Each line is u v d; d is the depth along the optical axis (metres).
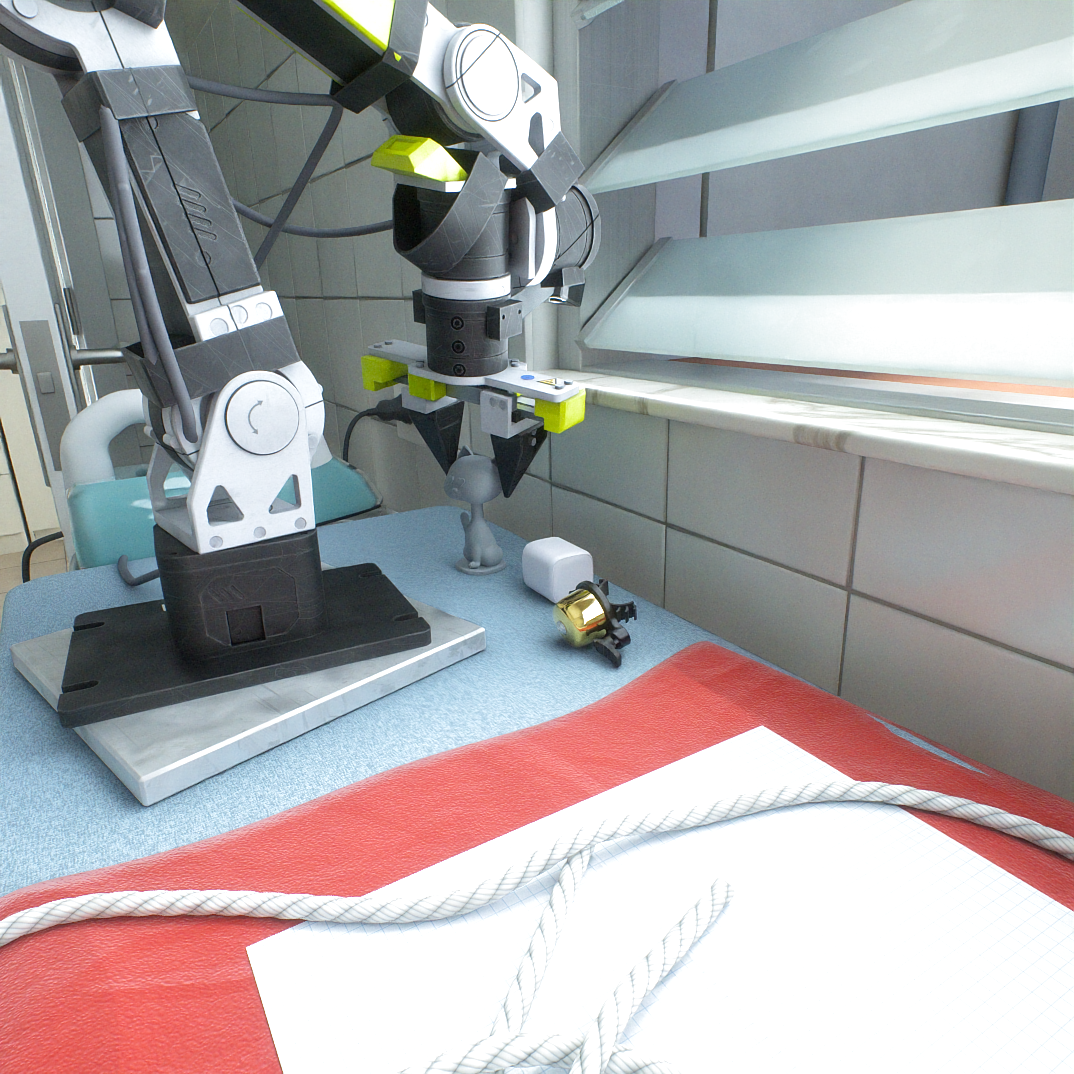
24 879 0.292
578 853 0.281
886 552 0.403
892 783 0.328
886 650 0.414
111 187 0.329
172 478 0.671
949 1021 0.225
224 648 0.407
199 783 0.343
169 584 0.392
